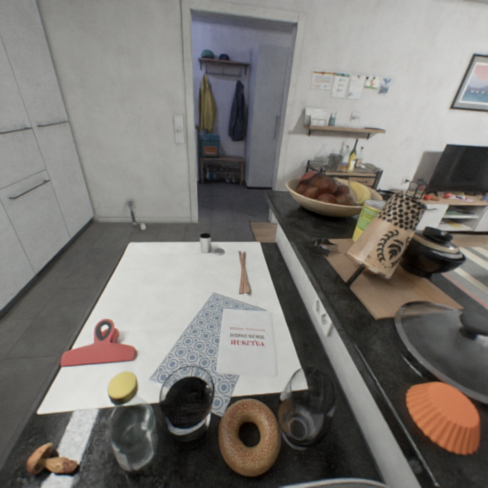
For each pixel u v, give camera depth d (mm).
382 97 2597
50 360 1411
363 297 434
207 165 4396
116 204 2832
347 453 401
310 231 655
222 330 590
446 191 3039
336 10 2179
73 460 363
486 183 3051
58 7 1954
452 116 2793
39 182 1922
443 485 224
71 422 412
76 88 2234
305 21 2192
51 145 2068
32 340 1512
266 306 675
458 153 2795
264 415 412
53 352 1454
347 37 2291
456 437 245
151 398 452
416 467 245
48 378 1324
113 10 2002
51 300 1803
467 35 2403
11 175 1652
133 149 2555
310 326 626
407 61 2453
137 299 664
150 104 2369
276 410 450
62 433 398
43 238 1966
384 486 242
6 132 1566
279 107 3701
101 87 2253
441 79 2578
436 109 2730
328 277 484
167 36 2127
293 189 816
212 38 3654
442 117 2784
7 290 1617
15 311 1694
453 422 245
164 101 2371
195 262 826
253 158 4043
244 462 358
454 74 2569
